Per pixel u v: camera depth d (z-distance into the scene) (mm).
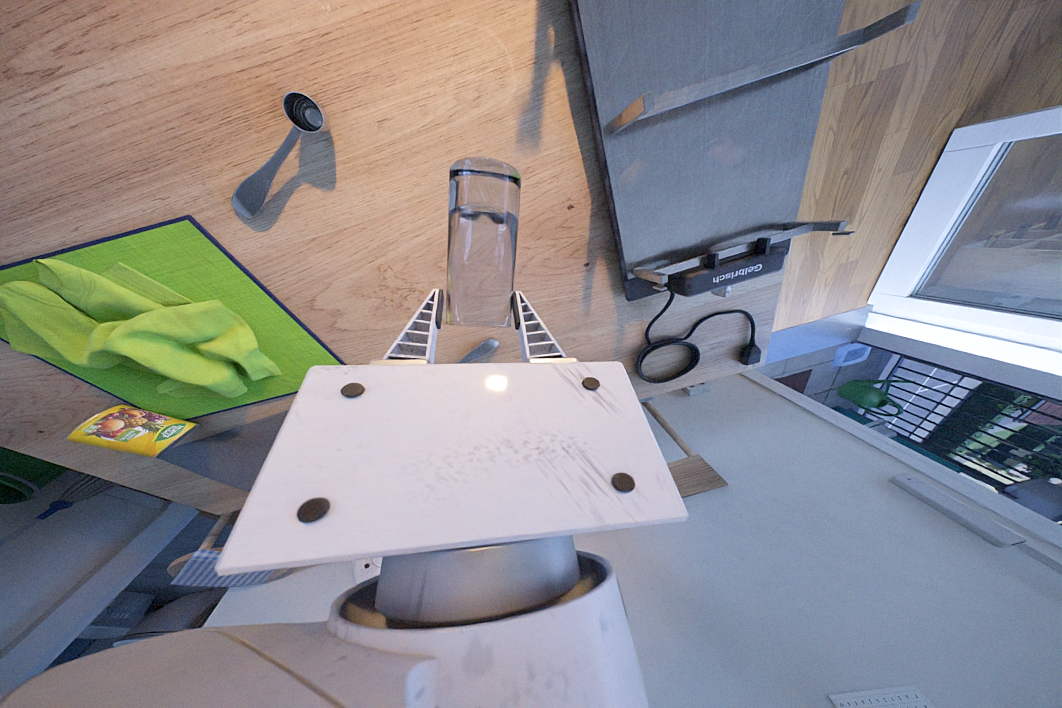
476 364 95
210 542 971
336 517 62
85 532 1427
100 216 306
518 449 77
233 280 360
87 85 248
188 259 339
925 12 802
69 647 2307
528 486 71
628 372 572
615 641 58
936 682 504
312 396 80
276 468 67
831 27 272
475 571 61
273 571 960
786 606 635
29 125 258
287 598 981
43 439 480
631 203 348
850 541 700
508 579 61
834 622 596
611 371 99
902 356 1669
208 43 243
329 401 80
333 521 62
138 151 278
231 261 346
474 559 62
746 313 507
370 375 87
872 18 795
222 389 422
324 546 59
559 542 73
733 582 695
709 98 294
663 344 514
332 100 274
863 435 906
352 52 257
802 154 339
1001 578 584
